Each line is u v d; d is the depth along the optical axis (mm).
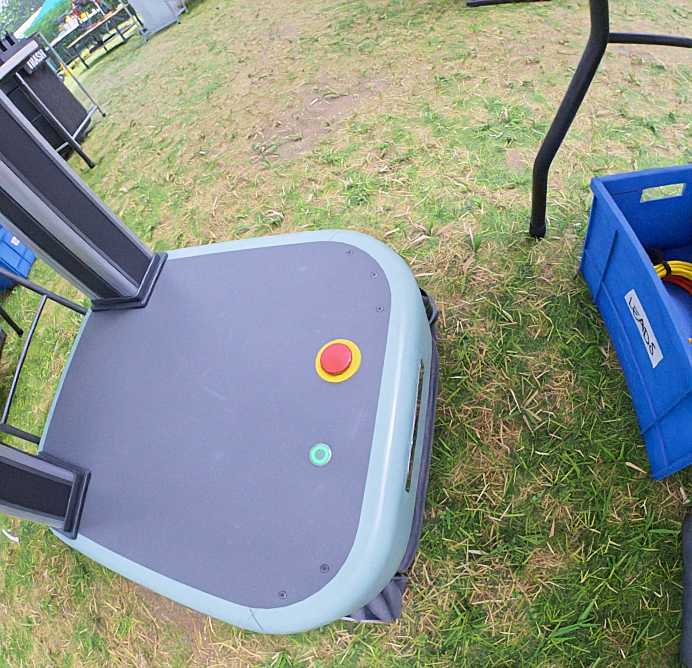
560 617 421
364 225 869
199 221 1087
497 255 727
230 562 362
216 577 358
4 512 347
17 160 360
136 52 3122
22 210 404
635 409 512
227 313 513
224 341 493
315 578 331
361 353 424
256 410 433
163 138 1502
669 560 389
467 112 953
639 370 479
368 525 341
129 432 479
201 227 1069
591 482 497
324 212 930
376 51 1293
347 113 1115
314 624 318
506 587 473
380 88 1137
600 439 520
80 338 609
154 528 405
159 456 447
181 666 544
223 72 1688
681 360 348
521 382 607
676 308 544
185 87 1774
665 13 975
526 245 715
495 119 904
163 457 445
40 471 404
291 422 413
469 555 504
